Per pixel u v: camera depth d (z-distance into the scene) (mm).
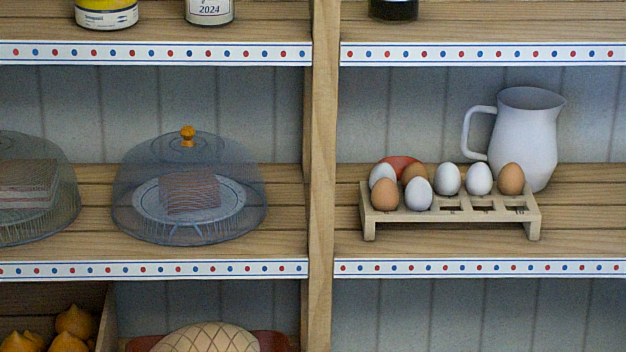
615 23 1817
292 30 1770
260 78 2101
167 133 2006
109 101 2108
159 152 2084
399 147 2171
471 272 1912
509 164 1976
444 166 1969
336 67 1752
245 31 1762
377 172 1962
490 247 1927
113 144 2143
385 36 1756
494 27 1796
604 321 2350
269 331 2244
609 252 1923
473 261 1904
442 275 1912
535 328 2351
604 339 2368
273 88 2110
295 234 1950
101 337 2066
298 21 1802
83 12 1740
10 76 2080
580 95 2142
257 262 1887
